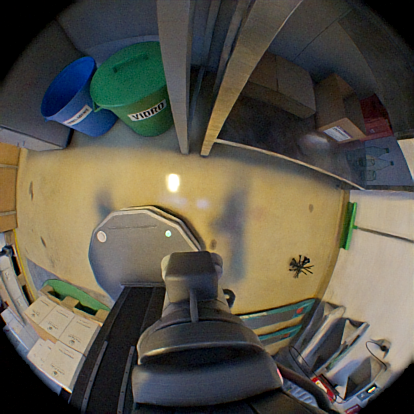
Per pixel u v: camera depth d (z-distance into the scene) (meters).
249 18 0.066
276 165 0.872
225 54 0.456
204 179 0.793
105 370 0.109
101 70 0.268
